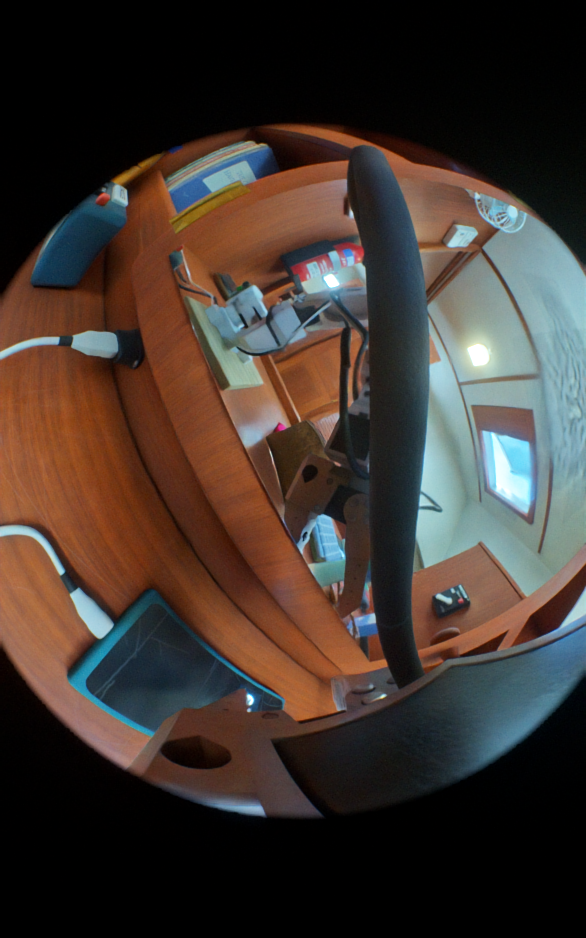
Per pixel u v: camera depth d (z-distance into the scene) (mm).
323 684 169
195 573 114
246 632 126
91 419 74
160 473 110
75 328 56
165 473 109
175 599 90
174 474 108
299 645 146
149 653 52
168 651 61
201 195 72
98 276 60
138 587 73
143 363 90
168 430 100
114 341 68
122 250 58
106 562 63
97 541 63
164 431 101
